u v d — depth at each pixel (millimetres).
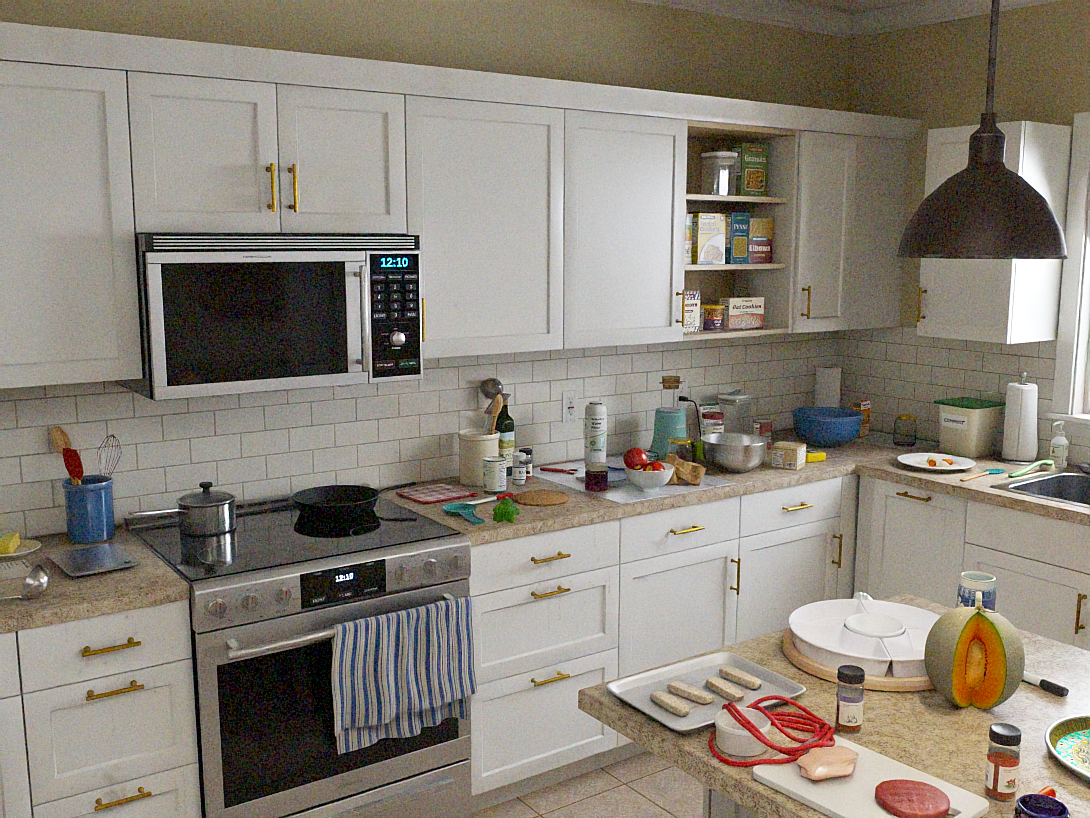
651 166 3579
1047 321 3838
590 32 3748
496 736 3139
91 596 2430
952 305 3881
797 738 1692
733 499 3572
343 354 2926
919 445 4261
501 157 3238
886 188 4285
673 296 3702
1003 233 1597
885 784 1551
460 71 3051
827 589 3923
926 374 4358
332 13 3199
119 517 3028
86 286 2606
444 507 3195
